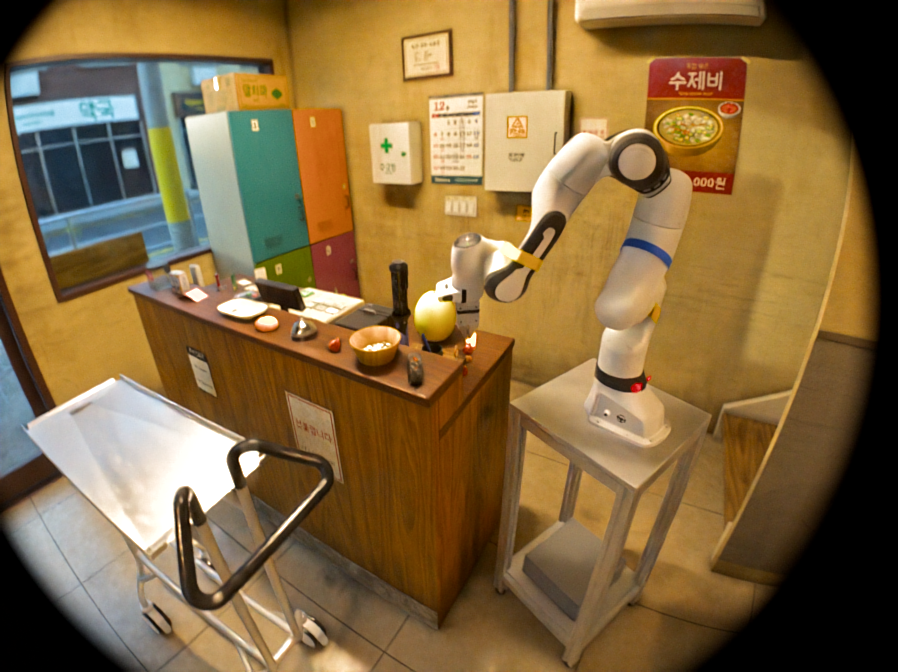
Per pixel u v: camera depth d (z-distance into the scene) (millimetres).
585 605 1053
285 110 2364
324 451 1302
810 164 1508
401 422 1044
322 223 2789
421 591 1309
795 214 1610
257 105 2255
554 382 1213
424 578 1266
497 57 2102
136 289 1731
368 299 3273
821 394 1035
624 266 882
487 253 1029
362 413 1122
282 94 2403
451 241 2661
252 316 1360
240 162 2184
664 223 807
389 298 3142
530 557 1352
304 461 867
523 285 961
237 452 824
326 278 2916
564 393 1161
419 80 2389
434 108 2396
